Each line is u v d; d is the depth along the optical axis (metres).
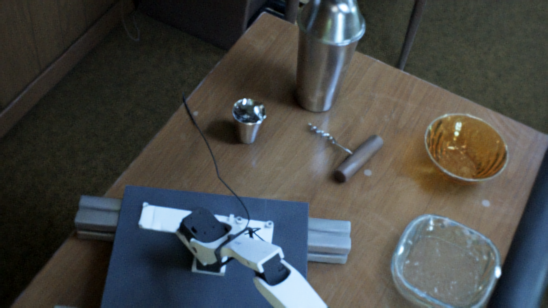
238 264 0.877
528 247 0.962
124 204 0.913
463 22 2.812
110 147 2.280
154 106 2.400
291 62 1.161
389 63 2.629
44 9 2.191
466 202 1.023
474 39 2.757
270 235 0.902
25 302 0.867
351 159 1.023
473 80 2.618
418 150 1.074
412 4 2.847
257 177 1.016
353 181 1.028
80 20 2.403
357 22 0.979
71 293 0.881
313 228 0.927
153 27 2.629
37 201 2.131
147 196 0.924
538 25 2.850
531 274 0.935
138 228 0.894
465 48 2.720
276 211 0.929
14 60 2.165
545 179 1.044
